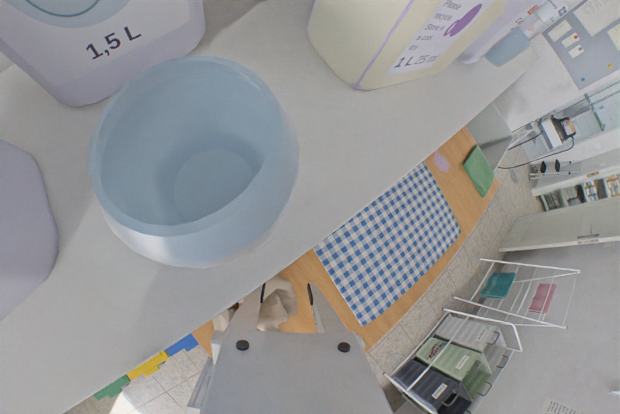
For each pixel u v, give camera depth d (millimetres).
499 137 1155
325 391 64
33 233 50
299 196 105
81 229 73
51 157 72
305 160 110
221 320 405
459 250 1797
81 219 74
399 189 648
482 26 92
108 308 70
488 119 1158
